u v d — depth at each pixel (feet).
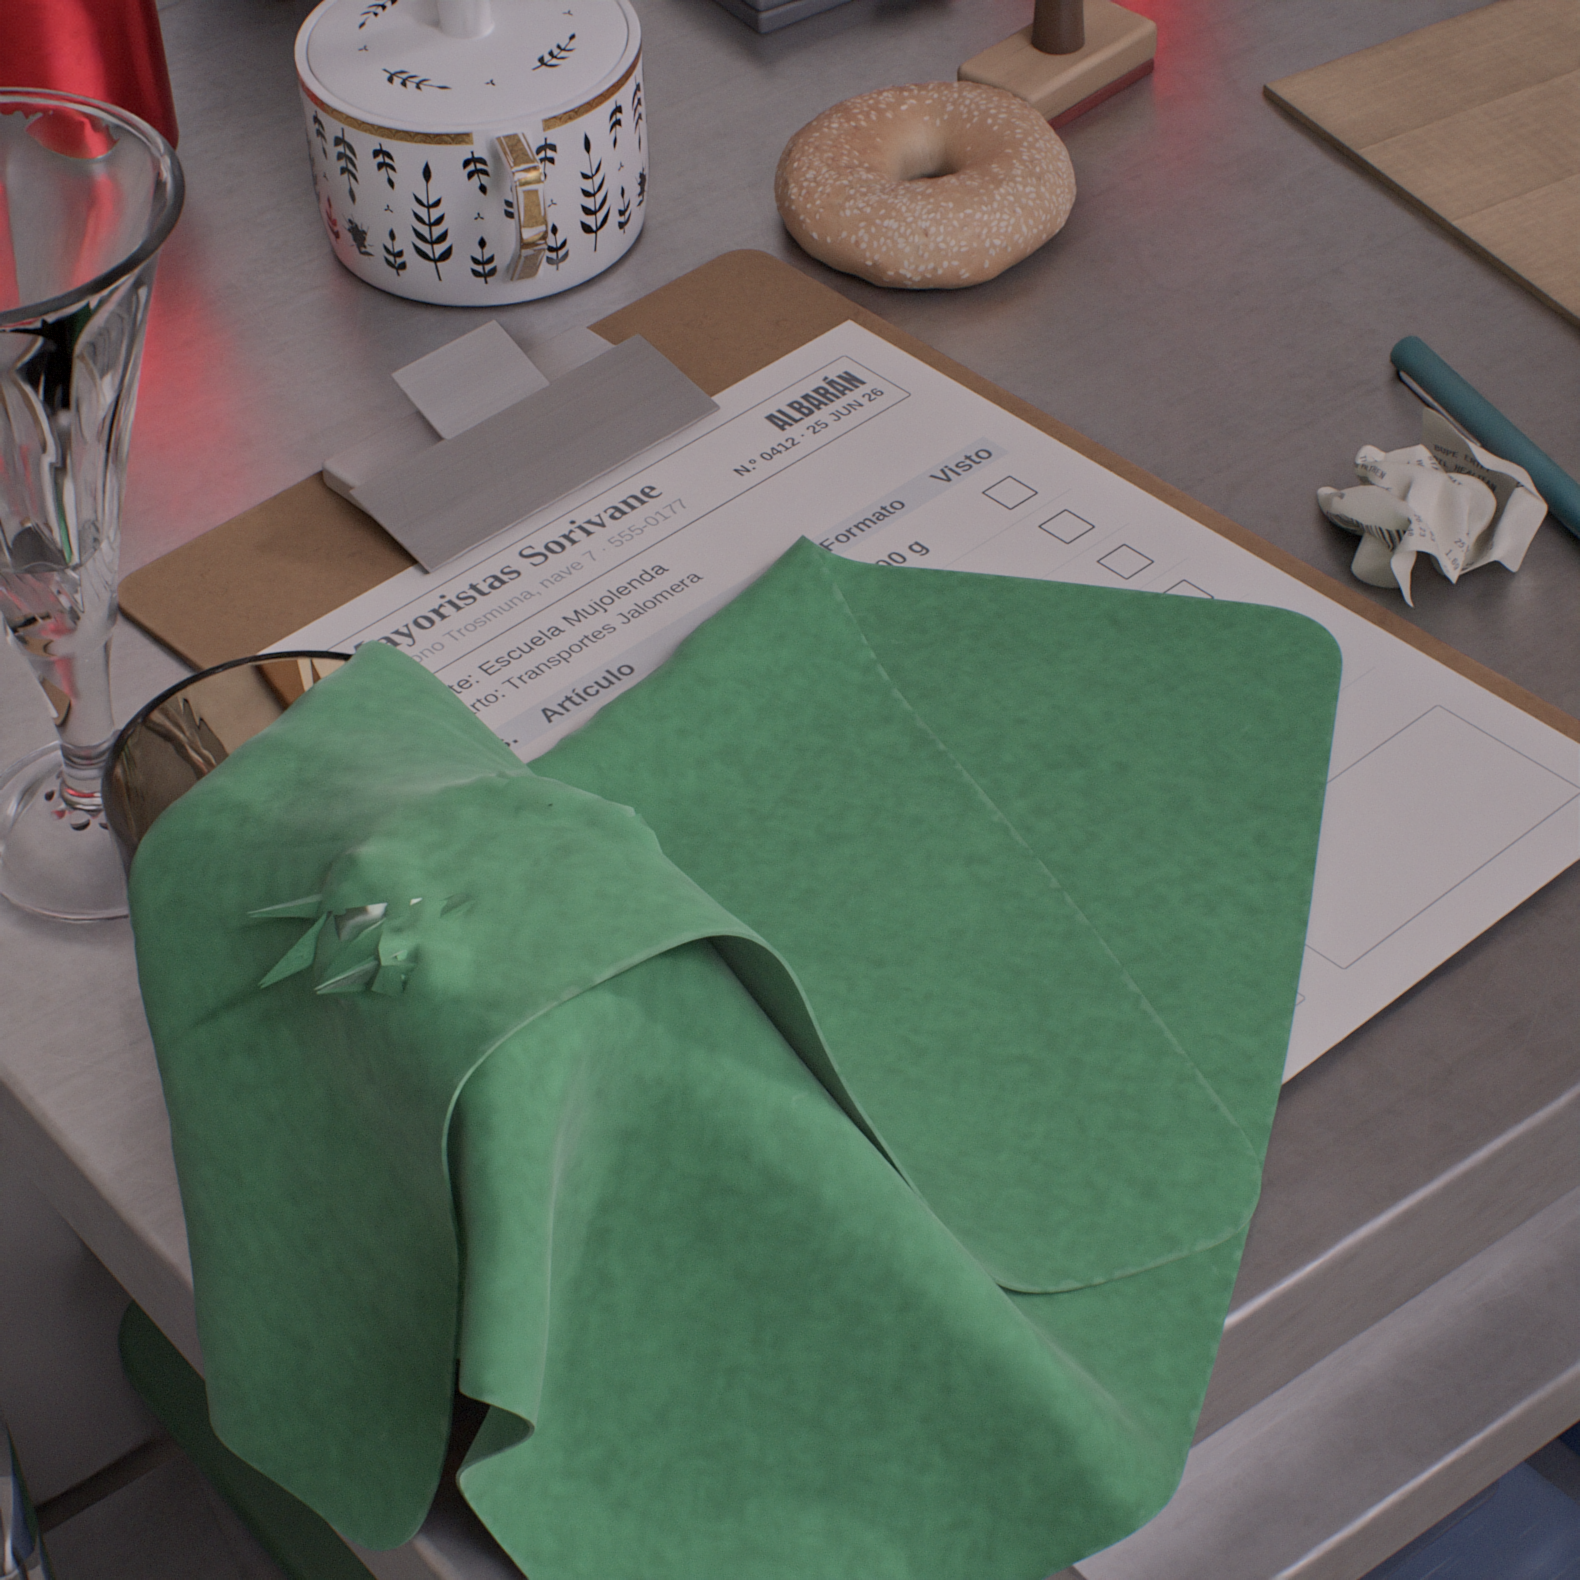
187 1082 2.360
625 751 2.850
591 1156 2.255
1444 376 3.199
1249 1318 2.484
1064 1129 2.578
